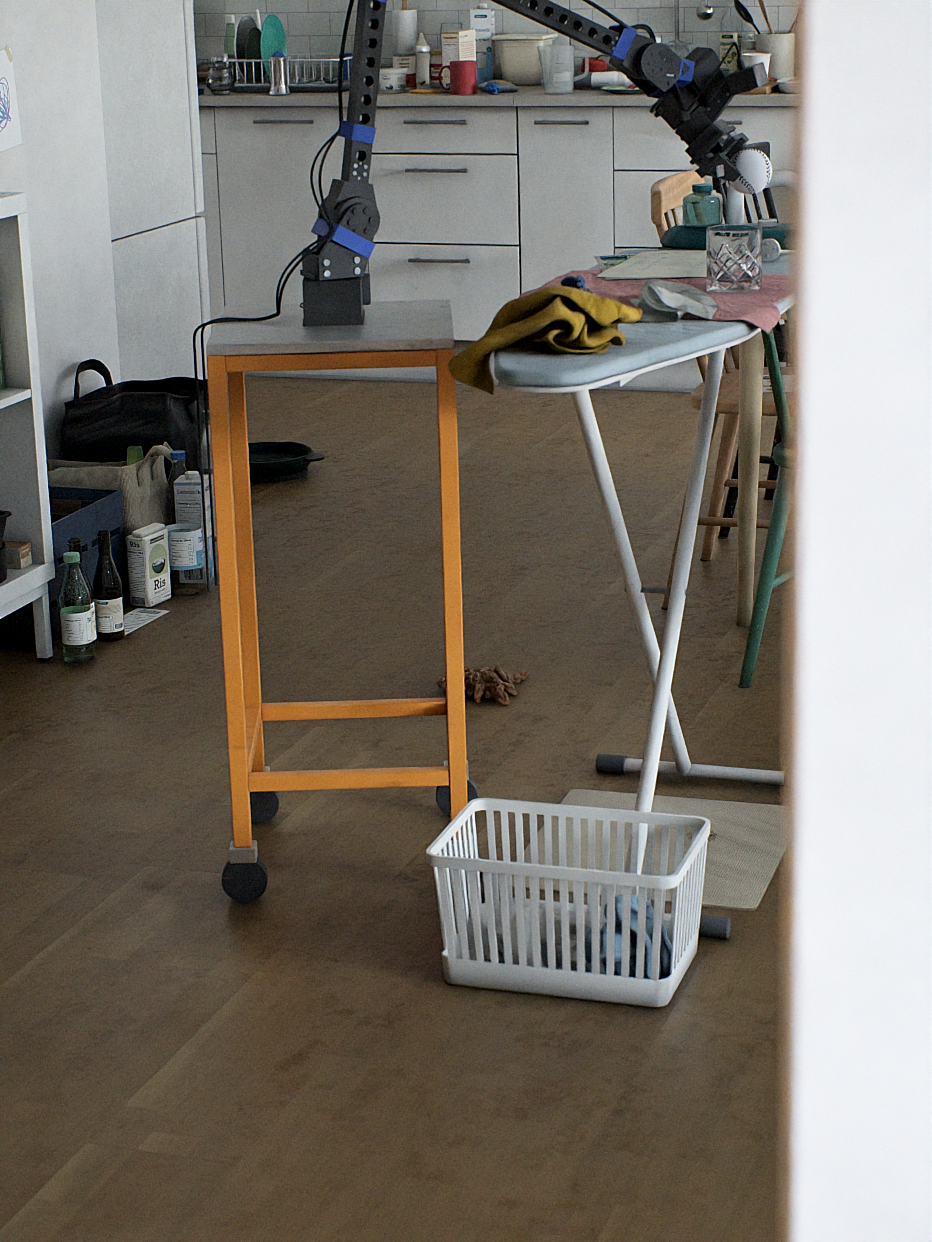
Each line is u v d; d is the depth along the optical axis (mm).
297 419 7293
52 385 5704
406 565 5638
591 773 4256
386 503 6232
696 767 4199
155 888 3805
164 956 3555
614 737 4437
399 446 6890
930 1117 880
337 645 5038
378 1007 3371
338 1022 3329
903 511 822
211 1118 3074
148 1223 2832
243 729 3662
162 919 3686
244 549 3931
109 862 3914
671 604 3770
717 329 3385
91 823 4085
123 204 6092
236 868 3724
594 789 4179
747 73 3739
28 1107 3116
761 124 7176
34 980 3487
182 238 6421
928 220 794
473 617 5211
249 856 3713
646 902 3433
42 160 5591
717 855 3862
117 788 4245
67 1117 3087
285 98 7596
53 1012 3384
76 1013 3379
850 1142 893
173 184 6350
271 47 7907
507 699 4630
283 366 3512
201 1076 3186
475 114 7445
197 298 6531
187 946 3588
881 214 798
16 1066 3228
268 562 5696
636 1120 3040
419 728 4514
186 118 6397
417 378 7815
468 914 3541
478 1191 2882
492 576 5526
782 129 7160
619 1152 2963
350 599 5372
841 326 812
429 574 5557
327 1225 2817
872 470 822
